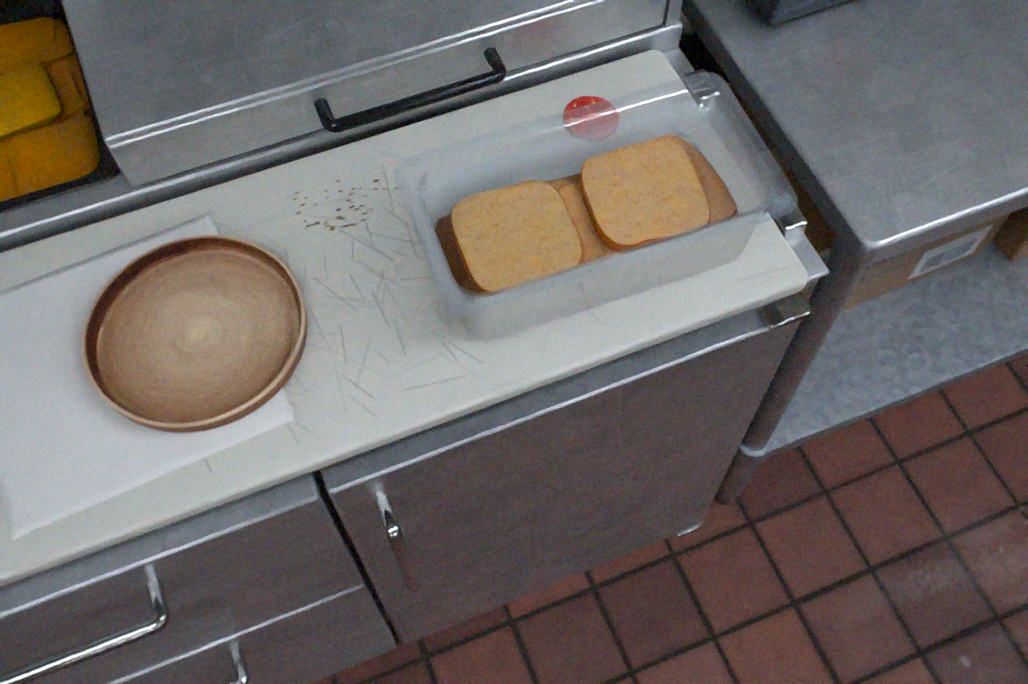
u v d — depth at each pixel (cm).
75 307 92.9
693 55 188.2
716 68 194.3
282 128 98.6
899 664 165.6
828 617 169.2
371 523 104.9
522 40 101.3
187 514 83.9
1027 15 113.2
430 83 101.3
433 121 103.6
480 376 89.0
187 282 93.2
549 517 127.4
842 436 185.5
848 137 104.7
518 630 168.7
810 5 111.1
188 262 94.3
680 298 92.8
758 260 94.8
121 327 90.9
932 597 170.8
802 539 175.9
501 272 86.7
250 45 95.7
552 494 120.2
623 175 91.8
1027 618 168.9
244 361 89.1
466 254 87.7
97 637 101.8
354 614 129.7
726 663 165.9
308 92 95.9
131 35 95.3
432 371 89.3
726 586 172.0
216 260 94.4
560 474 115.2
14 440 86.4
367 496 98.4
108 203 97.3
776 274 94.0
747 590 171.6
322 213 98.0
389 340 90.9
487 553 130.0
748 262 94.7
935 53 110.4
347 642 139.6
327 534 102.7
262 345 89.9
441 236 92.6
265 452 85.6
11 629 91.9
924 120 105.7
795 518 177.8
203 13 96.6
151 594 94.6
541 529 130.4
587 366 90.3
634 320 91.7
